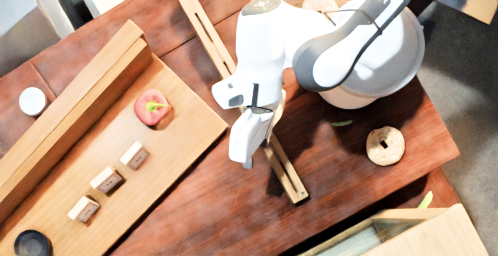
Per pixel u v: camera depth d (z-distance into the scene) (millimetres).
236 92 945
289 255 1405
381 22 800
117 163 1274
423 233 900
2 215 1274
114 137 1272
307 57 826
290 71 1244
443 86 2173
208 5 1263
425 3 1569
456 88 2166
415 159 1215
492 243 2179
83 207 1206
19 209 1315
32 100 1255
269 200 1268
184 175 1293
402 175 1221
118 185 1277
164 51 1283
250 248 1280
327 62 819
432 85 2179
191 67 1276
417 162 1215
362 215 1373
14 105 1322
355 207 1240
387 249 910
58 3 1463
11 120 1325
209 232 1292
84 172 1287
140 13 1286
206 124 1240
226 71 1230
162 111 1193
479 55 2145
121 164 1273
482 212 2178
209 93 1274
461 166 2181
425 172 1213
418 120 1209
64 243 1303
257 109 1013
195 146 1246
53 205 1302
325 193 1249
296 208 1260
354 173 1237
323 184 1248
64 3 1666
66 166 1292
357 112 1228
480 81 2150
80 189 1290
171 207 1302
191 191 1293
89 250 1296
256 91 937
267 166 1264
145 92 1189
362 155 1232
